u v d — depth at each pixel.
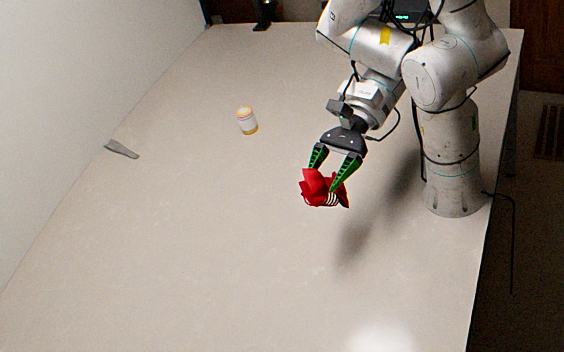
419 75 0.982
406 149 1.413
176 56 1.727
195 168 1.344
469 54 1.001
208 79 1.635
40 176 1.146
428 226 1.240
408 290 1.121
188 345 0.992
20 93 1.030
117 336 0.984
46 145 1.158
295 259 1.159
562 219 2.207
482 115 1.520
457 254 1.190
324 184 1.035
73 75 1.226
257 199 1.275
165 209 1.239
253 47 1.769
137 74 1.525
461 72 0.995
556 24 2.474
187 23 1.755
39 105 1.109
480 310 1.906
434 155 1.144
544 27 2.498
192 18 1.779
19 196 1.071
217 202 1.263
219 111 1.515
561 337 1.845
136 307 1.039
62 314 1.001
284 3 2.540
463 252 1.194
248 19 2.613
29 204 1.111
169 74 1.664
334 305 1.085
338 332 1.044
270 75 1.645
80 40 1.226
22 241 1.091
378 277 1.139
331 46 1.063
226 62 1.705
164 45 1.644
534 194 2.295
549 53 2.601
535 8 2.419
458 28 1.000
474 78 1.031
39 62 1.080
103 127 1.397
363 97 1.071
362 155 1.082
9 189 1.032
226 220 1.225
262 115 1.502
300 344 1.019
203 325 1.027
